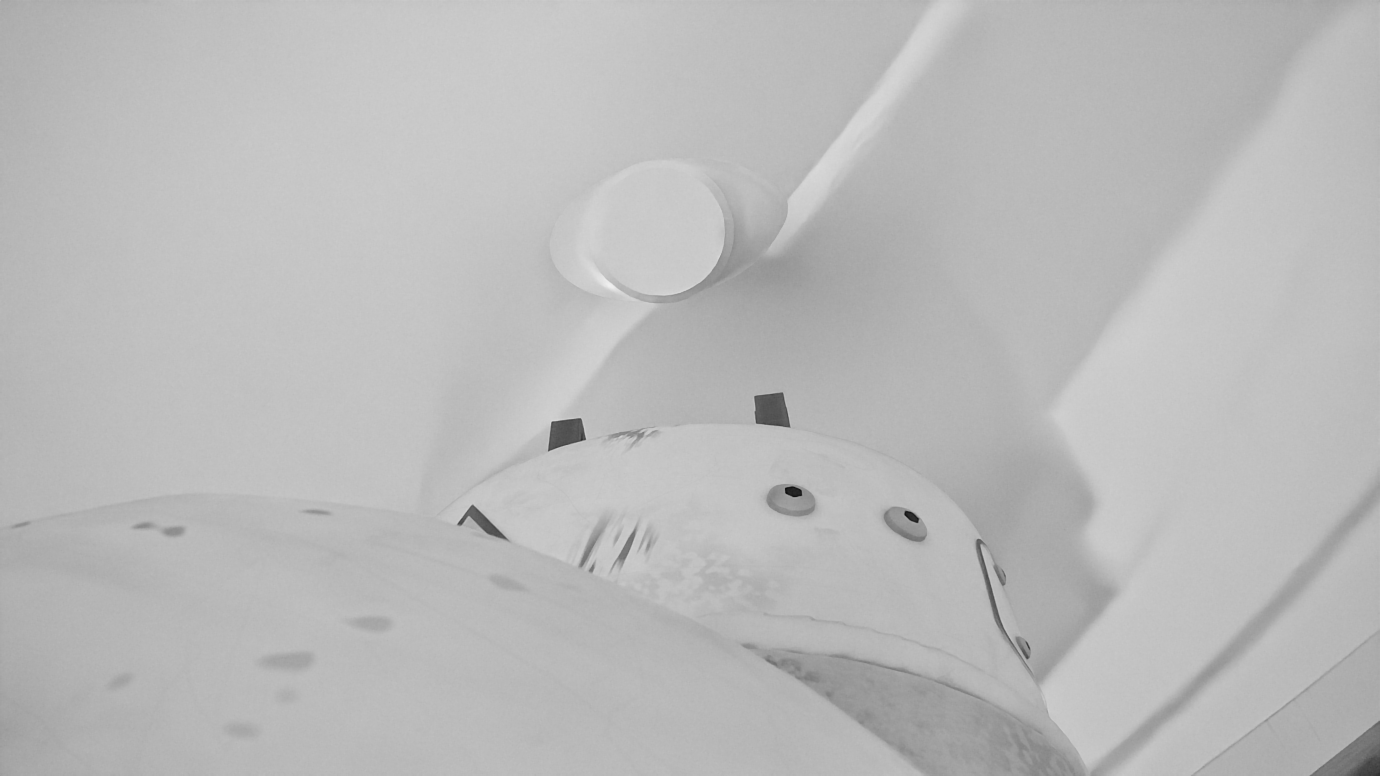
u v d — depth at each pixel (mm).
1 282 344
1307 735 365
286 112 337
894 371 347
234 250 343
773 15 333
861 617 113
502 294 344
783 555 119
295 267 343
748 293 344
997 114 336
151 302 345
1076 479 351
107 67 335
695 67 335
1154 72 334
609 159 339
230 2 333
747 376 347
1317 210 339
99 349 347
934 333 345
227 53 335
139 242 342
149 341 347
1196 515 352
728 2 333
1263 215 340
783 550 120
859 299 344
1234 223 340
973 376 347
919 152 338
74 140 338
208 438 350
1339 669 362
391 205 341
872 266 343
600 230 208
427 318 345
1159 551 354
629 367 347
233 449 351
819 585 116
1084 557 354
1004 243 341
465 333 346
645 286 209
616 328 345
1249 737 365
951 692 92
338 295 344
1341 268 341
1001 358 346
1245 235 340
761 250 237
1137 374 346
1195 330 344
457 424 349
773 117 337
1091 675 359
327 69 336
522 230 342
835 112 337
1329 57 333
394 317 345
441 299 345
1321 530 353
